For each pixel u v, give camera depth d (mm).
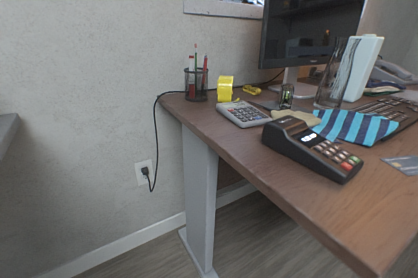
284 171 345
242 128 493
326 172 328
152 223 995
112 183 787
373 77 1106
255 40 859
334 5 709
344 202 285
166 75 720
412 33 1652
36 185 648
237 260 947
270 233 1081
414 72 1735
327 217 261
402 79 1005
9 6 461
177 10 649
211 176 606
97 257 888
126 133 732
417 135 490
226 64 833
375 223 255
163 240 1024
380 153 409
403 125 514
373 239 235
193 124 505
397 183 326
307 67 1120
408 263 961
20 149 585
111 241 907
